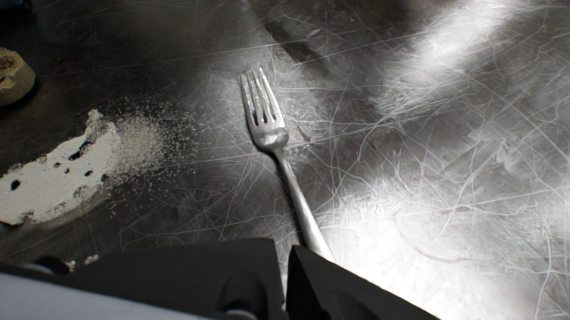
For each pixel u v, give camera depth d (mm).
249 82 238
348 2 324
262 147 227
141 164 224
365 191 211
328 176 217
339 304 59
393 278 181
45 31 306
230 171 221
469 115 243
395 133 235
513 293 176
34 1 333
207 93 260
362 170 219
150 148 232
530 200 205
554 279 180
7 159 229
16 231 200
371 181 215
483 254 188
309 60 279
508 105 248
